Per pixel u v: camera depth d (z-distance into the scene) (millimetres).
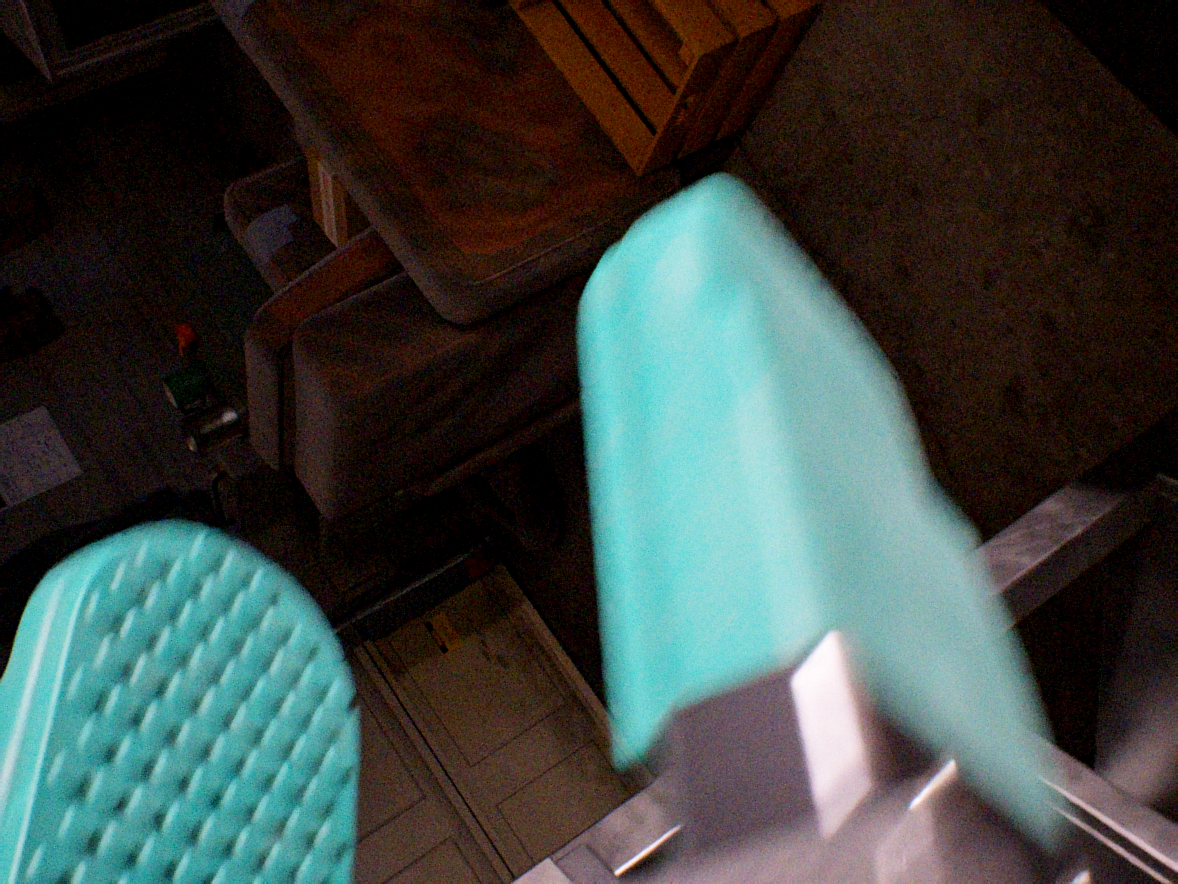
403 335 2003
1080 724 2158
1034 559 838
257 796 129
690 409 83
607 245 2066
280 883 127
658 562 78
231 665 134
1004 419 1966
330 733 142
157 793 119
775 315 98
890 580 84
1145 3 1459
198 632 132
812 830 56
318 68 2055
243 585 141
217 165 4764
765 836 63
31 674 118
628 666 76
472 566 4161
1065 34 1565
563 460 3435
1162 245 1591
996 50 1660
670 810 67
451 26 2137
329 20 2097
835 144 1991
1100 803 680
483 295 1950
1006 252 1806
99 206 4599
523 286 1999
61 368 4290
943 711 81
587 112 2106
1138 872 666
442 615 4107
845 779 62
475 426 2389
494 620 4130
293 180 2732
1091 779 694
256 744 132
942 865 53
